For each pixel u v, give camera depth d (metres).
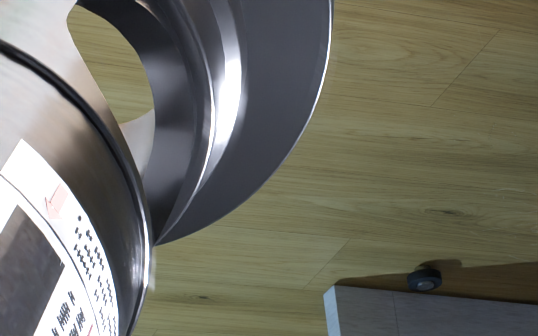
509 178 2.322
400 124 2.150
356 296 2.577
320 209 2.350
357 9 1.895
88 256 0.094
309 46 0.162
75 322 0.088
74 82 0.106
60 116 0.101
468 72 2.047
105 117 0.106
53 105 0.102
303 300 2.638
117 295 0.099
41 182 0.093
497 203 2.391
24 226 0.087
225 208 0.170
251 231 2.392
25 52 0.104
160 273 2.491
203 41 0.135
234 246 2.432
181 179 0.134
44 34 0.109
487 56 2.017
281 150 0.167
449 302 2.652
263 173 0.168
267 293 2.599
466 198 2.366
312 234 2.422
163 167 0.135
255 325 2.712
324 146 2.183
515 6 1.922
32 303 0.083
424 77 2.048
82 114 0.105
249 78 0.164
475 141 2.213
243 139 0.167
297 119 0.165
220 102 0.141
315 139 2.163
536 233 2.498
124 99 2.023
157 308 2.608
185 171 0.134
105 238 0.098
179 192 0.139
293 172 2.240
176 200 0.139
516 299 2.725
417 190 2.327
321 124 2.129
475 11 1.923
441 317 2.630
